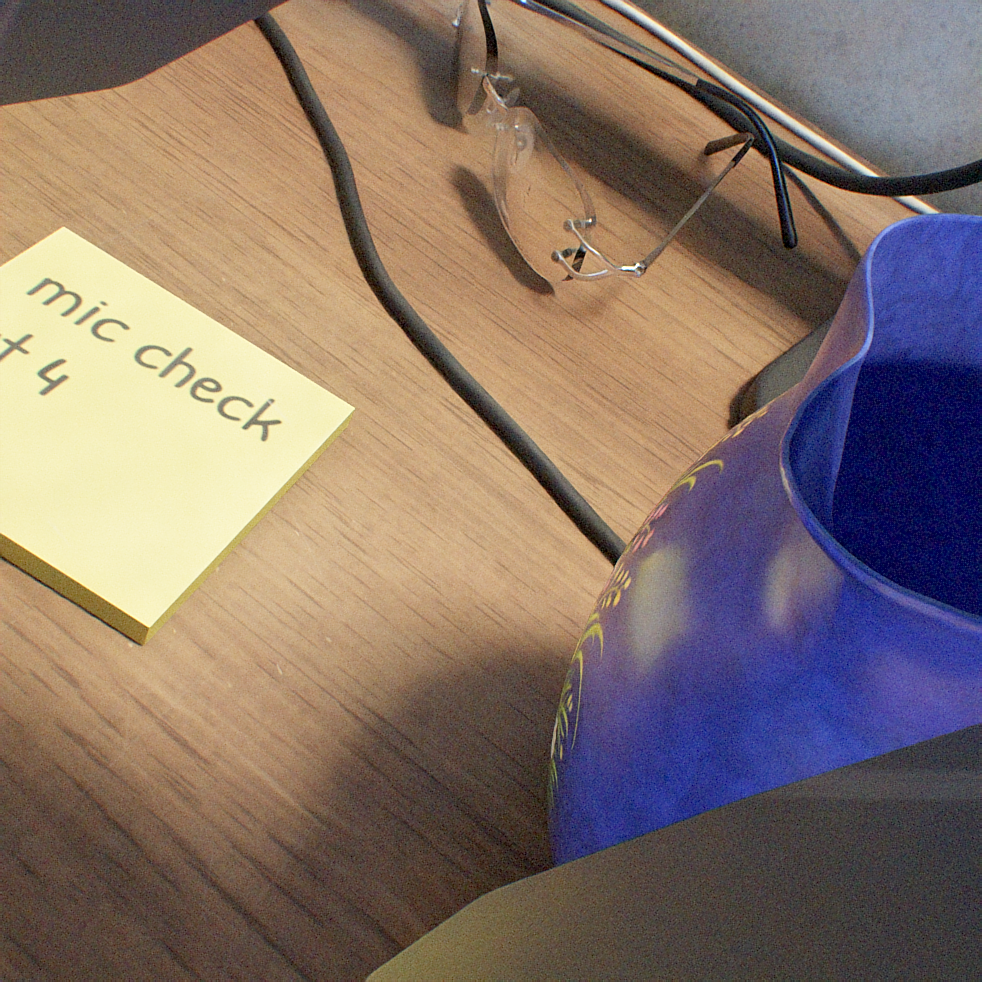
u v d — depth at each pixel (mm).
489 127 393
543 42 447
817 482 124
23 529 225
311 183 338
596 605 196
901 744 140
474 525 276
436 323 318
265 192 328
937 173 397
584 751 183
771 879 73
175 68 350
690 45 493
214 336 276
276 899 203
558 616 267
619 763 173
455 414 298
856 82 494
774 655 149
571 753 188
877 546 235
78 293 270
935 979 57
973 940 59
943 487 224
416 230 341
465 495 281
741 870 76
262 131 345
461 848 222
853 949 62
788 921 68
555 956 74
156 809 206
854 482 226
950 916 62
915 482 224
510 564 272
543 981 72
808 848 75
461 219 353
